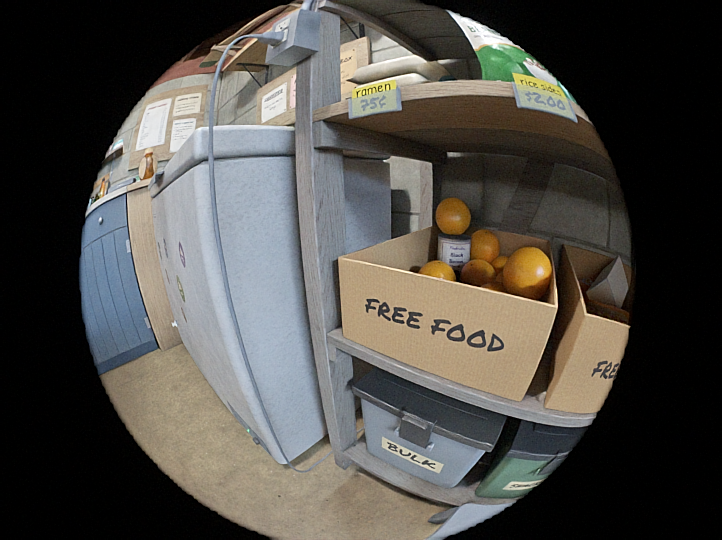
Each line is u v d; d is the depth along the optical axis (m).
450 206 0.498
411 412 0.384
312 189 0.344
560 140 0.233
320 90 0.304
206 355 0.620
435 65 0.213
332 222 0.384
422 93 0.207
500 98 0.165
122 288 0.840
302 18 0.206
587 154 0.226
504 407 0.241
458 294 0.262
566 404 0.188
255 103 1.140
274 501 0.447
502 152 0.496
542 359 0.298
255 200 0.395
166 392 0.793
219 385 0.654
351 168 0.553
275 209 0.430
